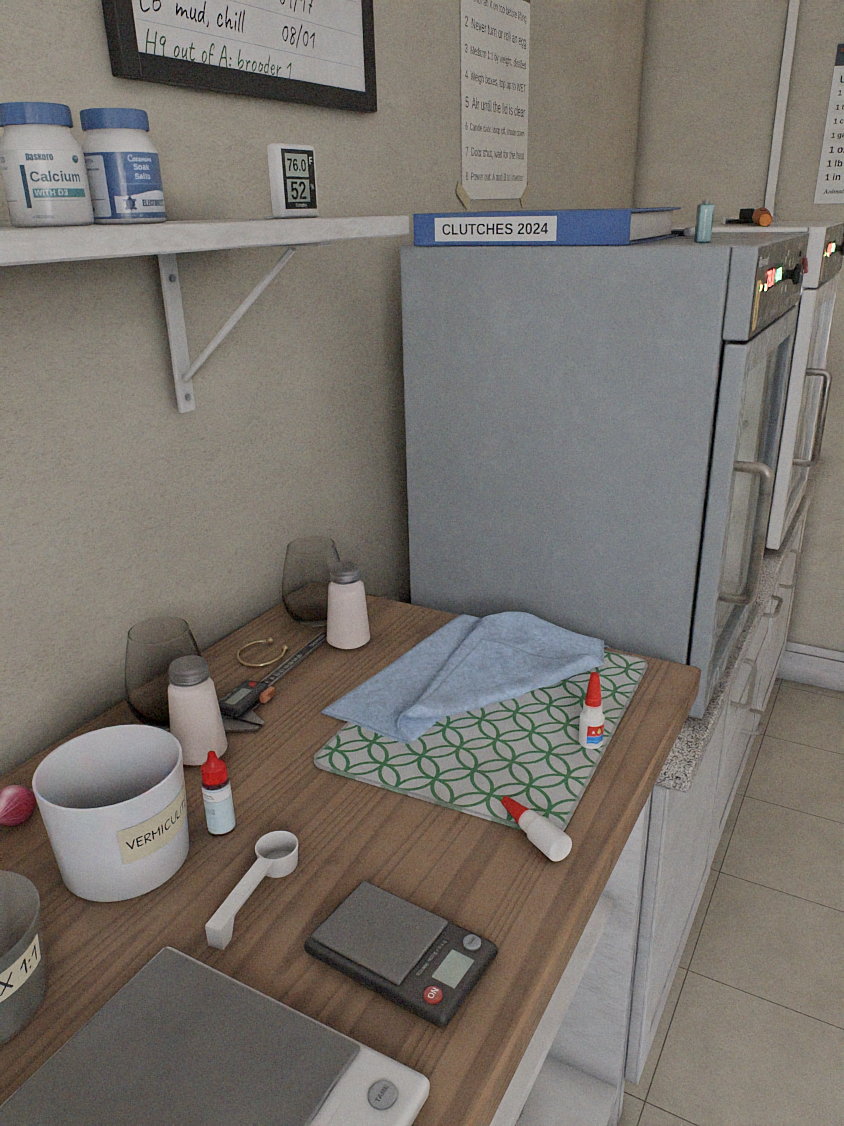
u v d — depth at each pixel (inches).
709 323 39.62
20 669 35.31
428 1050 22.76
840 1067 58.78
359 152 49.67
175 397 40.31
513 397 45.71
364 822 31.27
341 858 29.56
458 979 24.06
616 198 90.66
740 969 66.45
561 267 42.05
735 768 76.86
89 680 38.64
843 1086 57.52
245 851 29.99
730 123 88.89
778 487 67.69
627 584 46.28
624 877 46.99
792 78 84.95
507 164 66.53
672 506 43.53
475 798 32.20
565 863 29.10
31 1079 21.24
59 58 32.23
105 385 36.65
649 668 41.13
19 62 30.90
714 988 64.90
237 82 39.33
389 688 39.52
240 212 42.00
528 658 41.61
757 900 72.95
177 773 28.13
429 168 56.72
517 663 41.13
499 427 46.74
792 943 68.66
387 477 58.74
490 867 29.00
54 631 36.49
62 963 25.68
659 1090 57.55
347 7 45.62
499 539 49.23
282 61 41.97
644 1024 51.72
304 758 35.00
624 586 46.41
